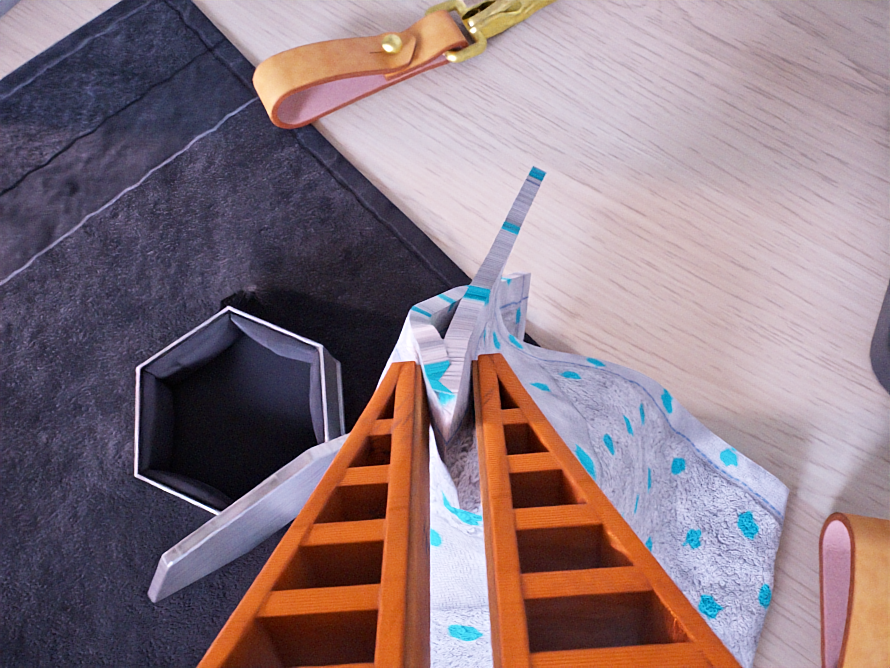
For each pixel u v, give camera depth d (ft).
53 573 0.819
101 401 0.882
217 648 0.249
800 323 0.893
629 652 0.233
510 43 1.042
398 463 0.317
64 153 0.998
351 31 1.057
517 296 0.786
